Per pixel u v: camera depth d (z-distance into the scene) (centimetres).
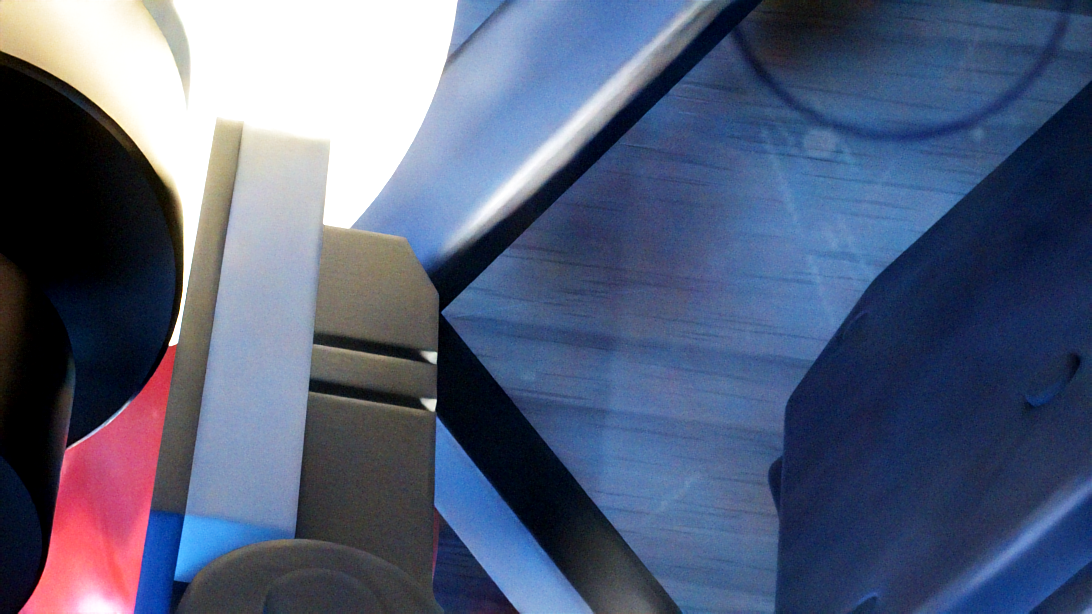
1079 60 46.1
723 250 48.2
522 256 48.7
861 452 40.9
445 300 42.0
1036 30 46.0
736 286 48.5
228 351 12.1
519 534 39.4
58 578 44.3
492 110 39.3
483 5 47.0
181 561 11.3
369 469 12.3
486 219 39.7
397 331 13.2
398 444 12.5
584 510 41.6
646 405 49.6
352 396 12.8
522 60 39.1
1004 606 33.7
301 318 12.5
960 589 33.8
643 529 50.5
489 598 51.5
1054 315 38.3
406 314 13.4
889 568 36.1
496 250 41.6
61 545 44.5
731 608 51.0
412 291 13.6
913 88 46.7
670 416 49.6
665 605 41.3
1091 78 46.2
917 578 35.0
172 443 11.5
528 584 39.4
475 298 49.1
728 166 47.6
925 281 45.0
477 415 41.1
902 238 47.7
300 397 12.0
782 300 48.5
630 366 49.3
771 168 47.5
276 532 11.2
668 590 51.0
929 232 47.1
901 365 42.5
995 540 33.7
